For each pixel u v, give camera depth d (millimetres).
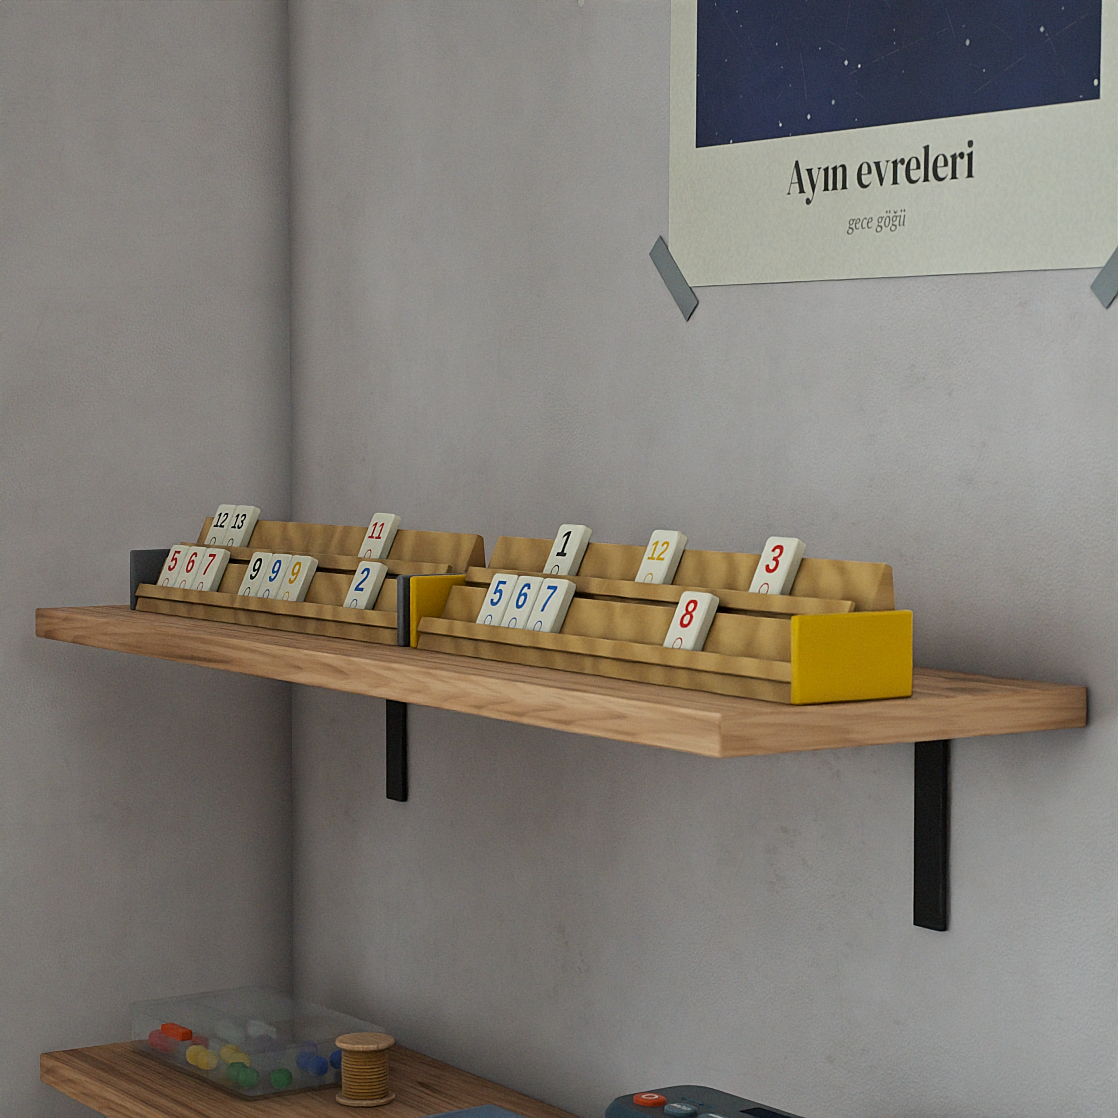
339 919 2145
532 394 1882
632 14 1765
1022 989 1477
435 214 1987
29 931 2087
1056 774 1449
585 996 1847
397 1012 2070
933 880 1528
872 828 1582
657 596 1492
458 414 1967
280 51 2173
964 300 1501
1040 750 1459
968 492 1502
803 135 1616
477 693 1481
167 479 2135
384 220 2052
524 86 1879
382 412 2063
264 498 2183
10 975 2080
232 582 1906
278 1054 1998
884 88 1552
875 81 1558
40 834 2089
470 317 1949
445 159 1973
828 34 1593
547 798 1880
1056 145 1434
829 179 1596
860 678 1345
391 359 2049
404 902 2056
